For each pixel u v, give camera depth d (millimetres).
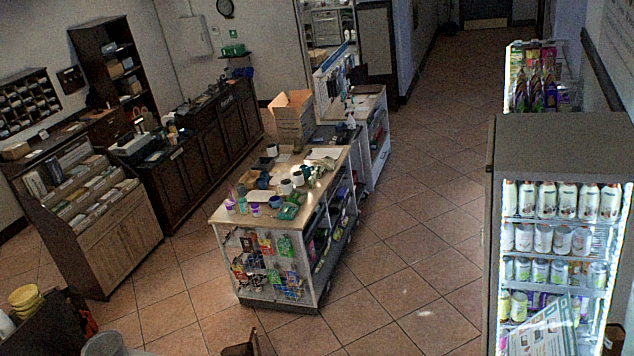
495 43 9261
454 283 3842
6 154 5419
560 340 1735
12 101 5419
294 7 7104
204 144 5552
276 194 3739
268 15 7259
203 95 5759
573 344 1662
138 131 5318
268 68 7733
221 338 3723
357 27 6551
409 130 6460
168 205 4946
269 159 4202
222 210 3657
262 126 6837
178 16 7778
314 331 3636
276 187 3836
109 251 4295
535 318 1952
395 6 6581
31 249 5329
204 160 5529
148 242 4774
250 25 7443
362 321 3647
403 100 7236
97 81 6552
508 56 3934
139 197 4633
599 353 1912
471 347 3285
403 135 6355
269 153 4287
